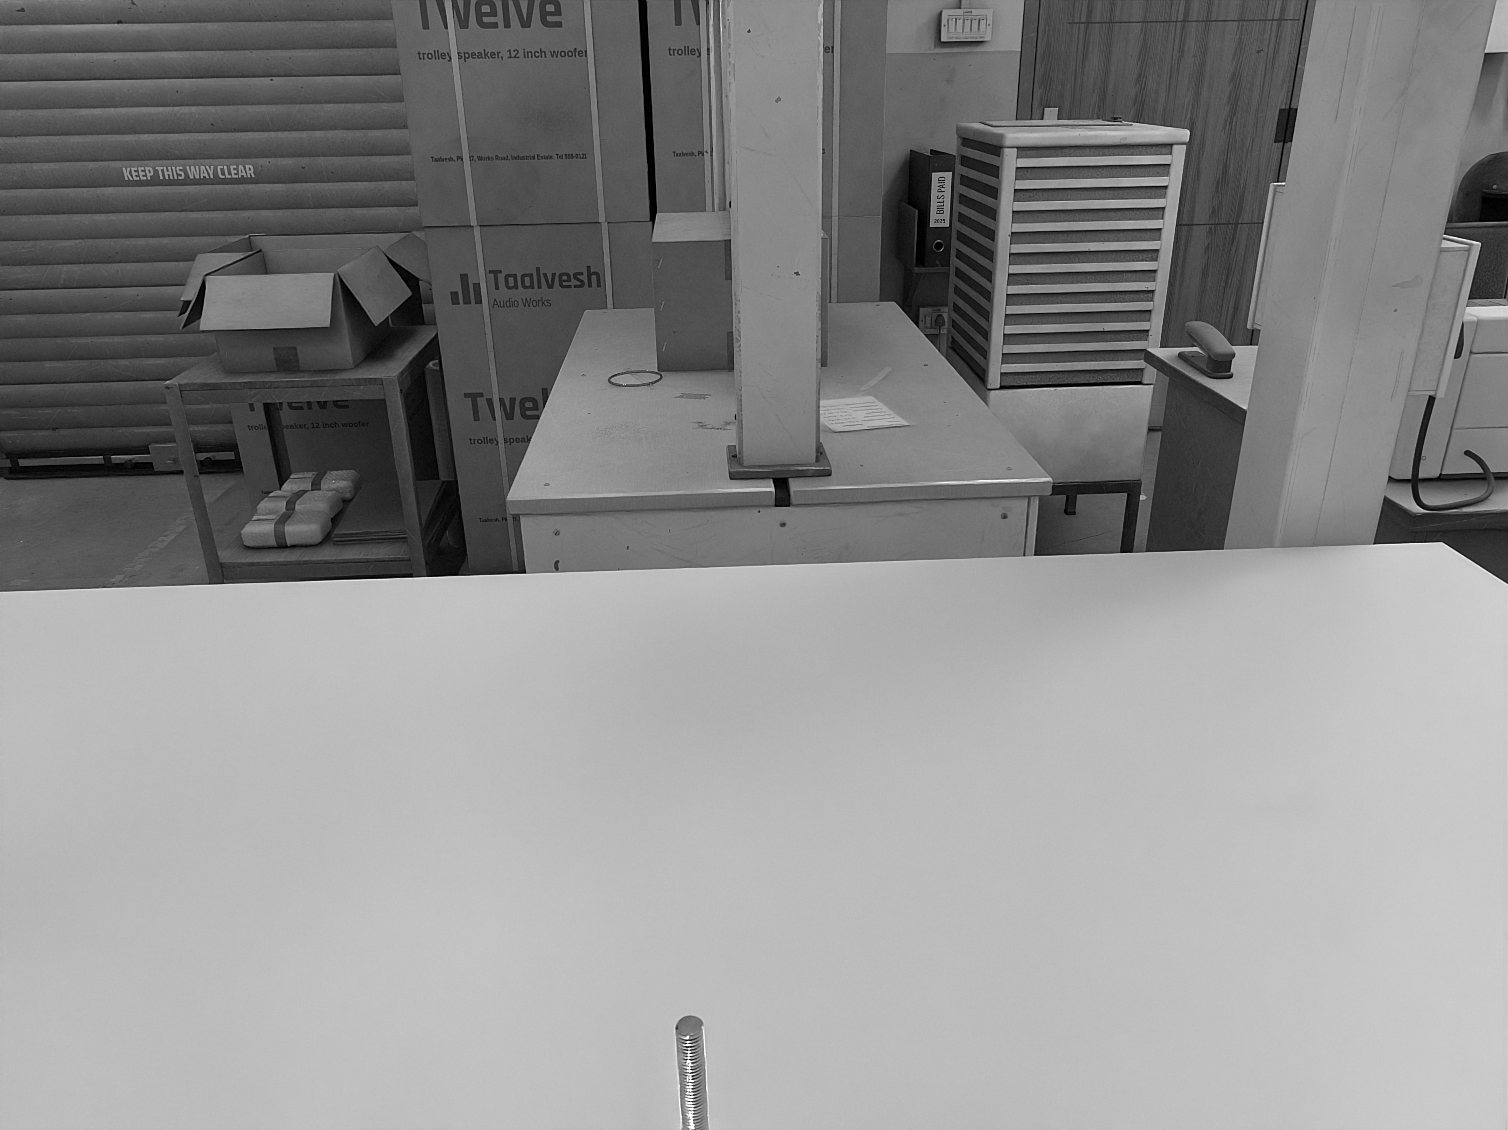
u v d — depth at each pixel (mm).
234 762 713
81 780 697
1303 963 540
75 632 883
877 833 637
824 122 2237
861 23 2168
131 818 661
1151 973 536
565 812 659
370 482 3131
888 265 3645
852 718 749
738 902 586
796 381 1265
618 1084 482
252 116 3310
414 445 3143
